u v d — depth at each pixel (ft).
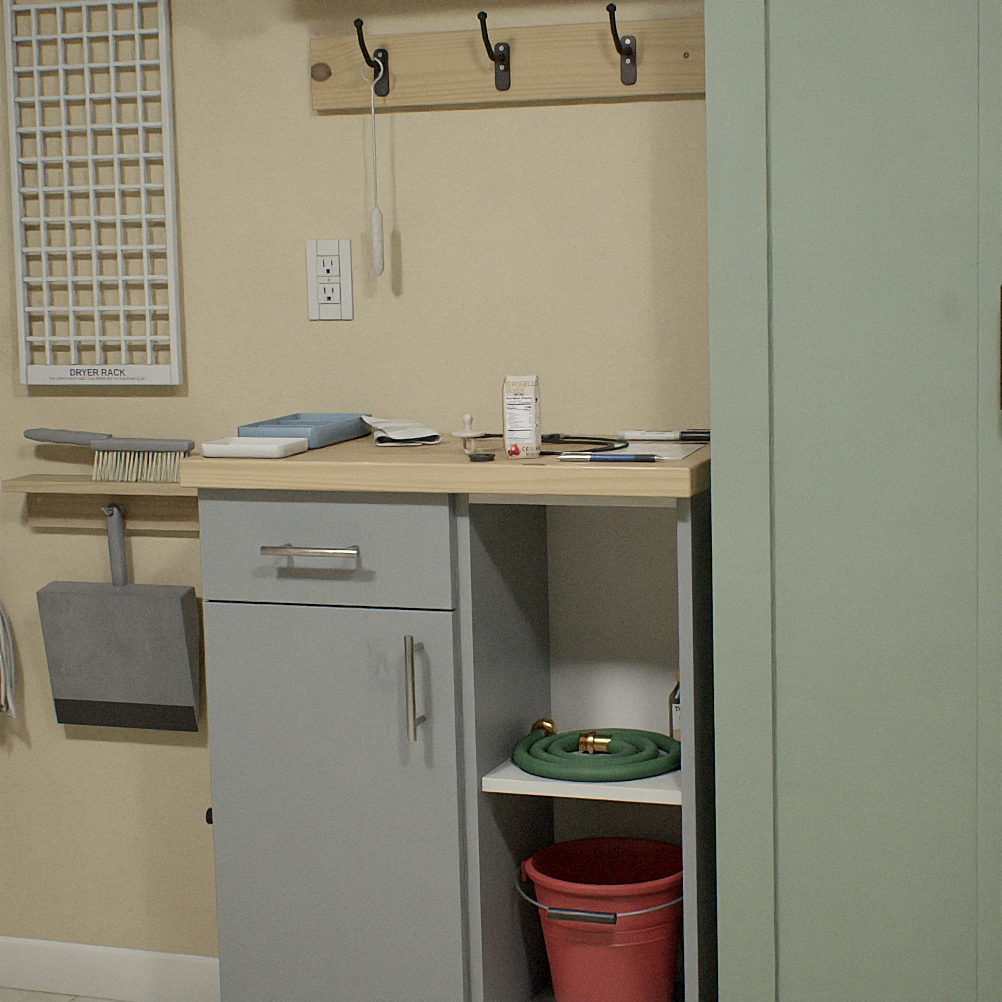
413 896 9.371
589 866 9.935
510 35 9.771
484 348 10.087
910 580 8.158
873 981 8.417
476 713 9.249
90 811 11.152
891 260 8.023
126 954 11.169
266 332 10.453
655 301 9.780
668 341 9.784
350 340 10.310
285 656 9.426
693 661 8.874
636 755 9.349
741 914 8.535
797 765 8.404
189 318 10.583
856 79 7.978
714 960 9.302
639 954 9.370
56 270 10.797
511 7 9.824
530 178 9.901
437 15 9.947
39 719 11.182
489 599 9.371
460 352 10.130
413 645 9.078
